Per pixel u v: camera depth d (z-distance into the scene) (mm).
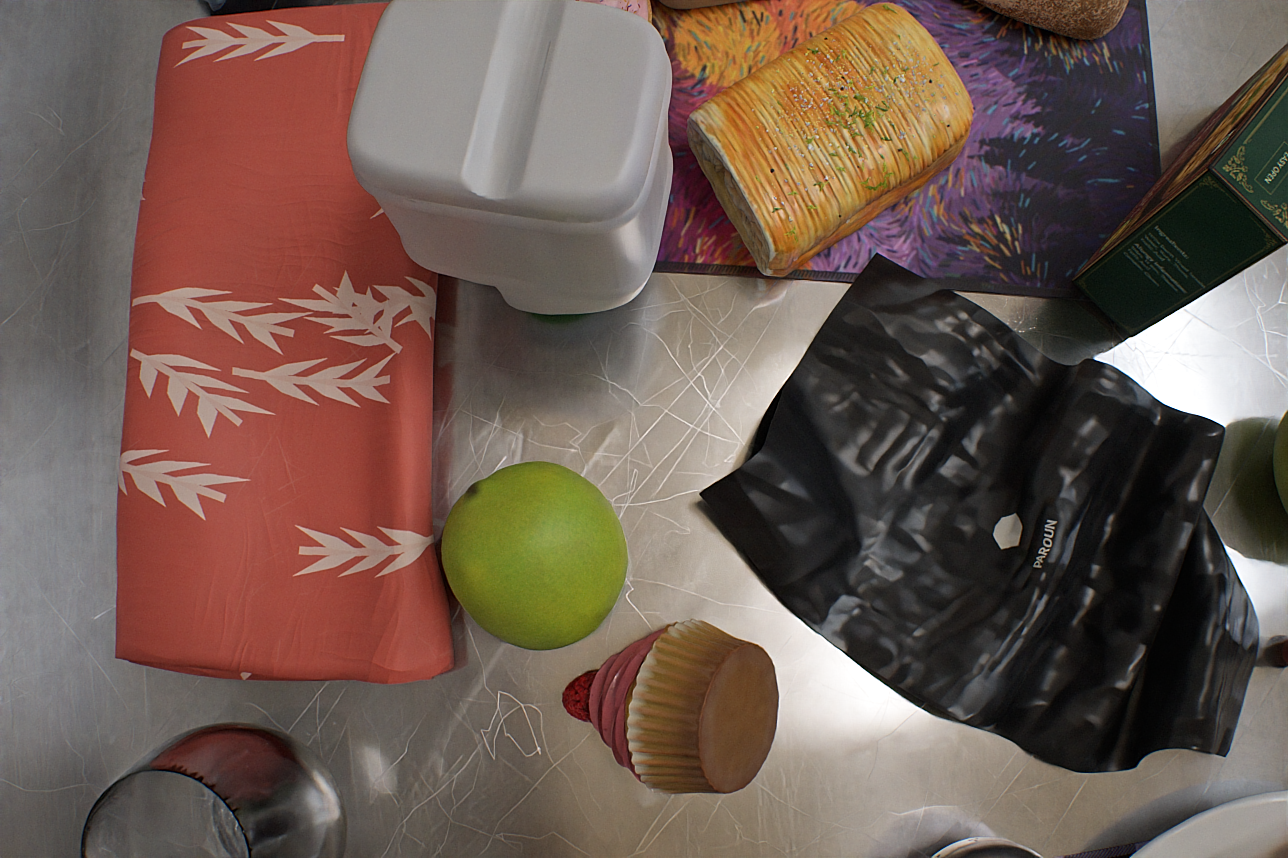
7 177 487
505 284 387
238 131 467
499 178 310
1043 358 460
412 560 420
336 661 423
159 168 469
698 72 490
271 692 445
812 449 447
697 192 479
